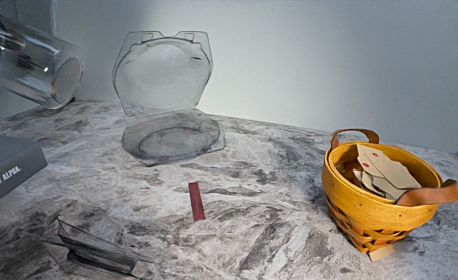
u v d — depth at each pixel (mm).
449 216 373
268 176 443
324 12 552
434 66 577
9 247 159
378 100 647
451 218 368
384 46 574
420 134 679
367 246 268
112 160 396
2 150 243
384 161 323
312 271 257
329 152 341
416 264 270
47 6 676
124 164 393
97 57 655
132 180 356
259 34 596
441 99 618
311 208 371
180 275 220
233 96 686
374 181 268
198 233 285
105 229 245
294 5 551
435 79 593
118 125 550
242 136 595
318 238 311
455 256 279
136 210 295
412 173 333
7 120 450
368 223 232
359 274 256
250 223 321
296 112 691
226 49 622
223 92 683
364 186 271
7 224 183
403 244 307
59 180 299
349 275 254
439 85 600
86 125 518
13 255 154
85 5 562
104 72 681
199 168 431
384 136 696
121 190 325
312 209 369
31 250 171
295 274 250
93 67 674
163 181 373
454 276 244
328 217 355
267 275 244
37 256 168
